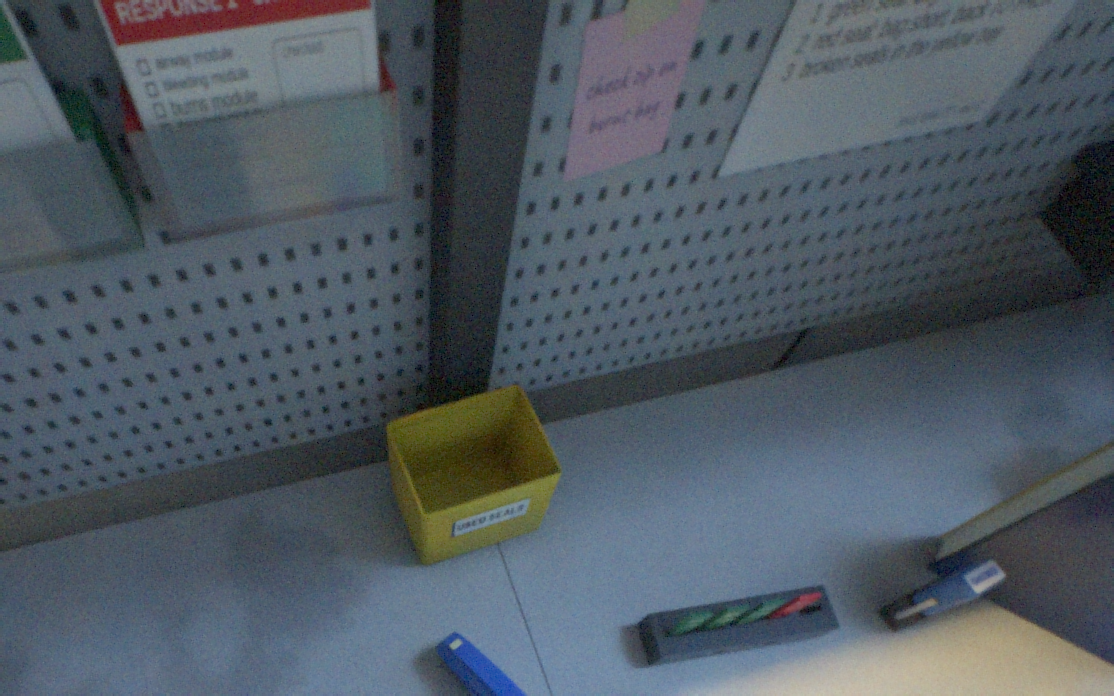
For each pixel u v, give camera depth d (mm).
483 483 513
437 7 265
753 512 516
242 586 483
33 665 459
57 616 471
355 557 493
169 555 489
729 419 544
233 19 228
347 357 446
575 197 376
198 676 460
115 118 272
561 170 356
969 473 534
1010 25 349
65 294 342
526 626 479
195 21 225
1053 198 504
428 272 397
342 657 468
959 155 432
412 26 272
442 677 465
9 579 479
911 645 484
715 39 313
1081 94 412
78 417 427
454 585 488
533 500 447
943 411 554
